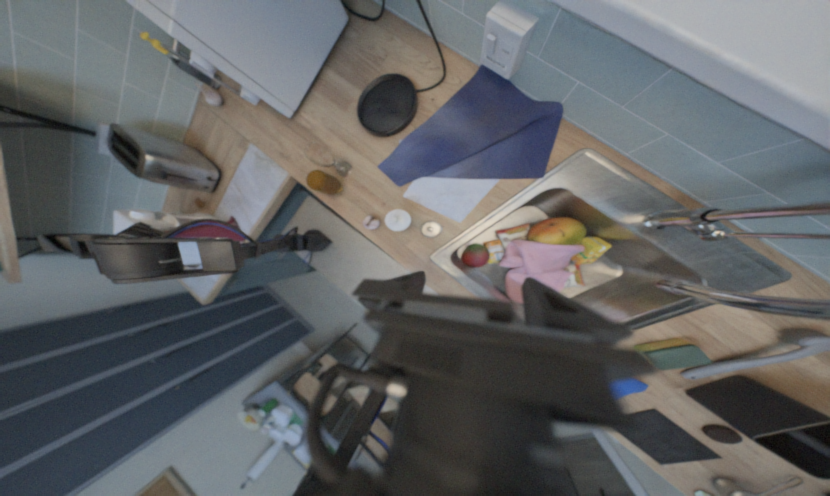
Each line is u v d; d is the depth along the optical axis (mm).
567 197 428
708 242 353
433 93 442
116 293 1196
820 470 311
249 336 1611
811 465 318
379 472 52
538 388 52
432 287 557
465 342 68
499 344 64
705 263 360
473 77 408
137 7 334
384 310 92
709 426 416
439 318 80
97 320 1165
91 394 955
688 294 208
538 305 97
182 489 1075
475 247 567
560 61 297
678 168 320
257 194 695
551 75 324
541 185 414
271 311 1920
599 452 1391
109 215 822
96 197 746
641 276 484
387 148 505
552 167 403
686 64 207
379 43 453
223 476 1199
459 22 349
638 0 196
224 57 385
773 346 359
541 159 404
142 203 859
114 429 918
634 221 379
